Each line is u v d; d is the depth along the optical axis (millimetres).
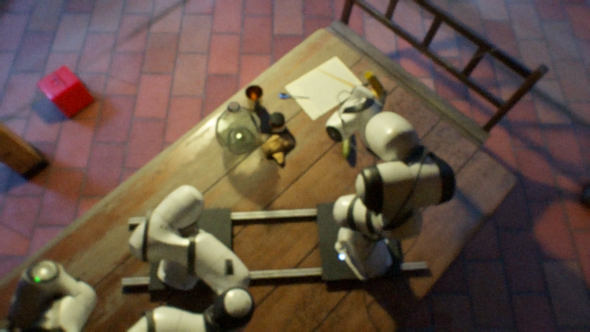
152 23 2967
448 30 2995
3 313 1407
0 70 2772
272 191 1613
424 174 852
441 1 3113
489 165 1678
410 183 846
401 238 926
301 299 1448
